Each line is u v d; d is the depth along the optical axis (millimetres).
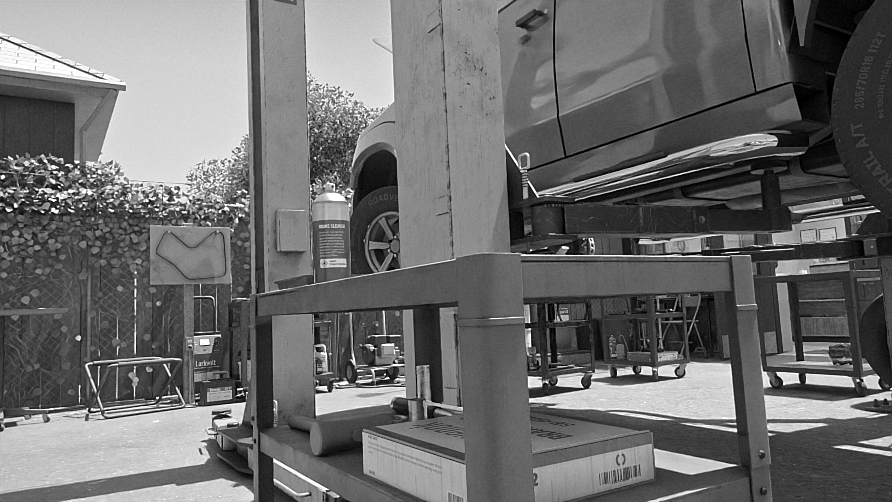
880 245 3702
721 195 2726
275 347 3101
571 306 8710
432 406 1331
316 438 1037
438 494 726
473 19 2011
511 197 2028
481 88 1999
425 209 2006
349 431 1052
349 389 6153
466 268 648
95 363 5429
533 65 2778
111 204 5871
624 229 1998
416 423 925
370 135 4157
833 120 1710
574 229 1937
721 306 7422
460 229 1903
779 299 8106
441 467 722
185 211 6230
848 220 7122
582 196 2426
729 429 3459
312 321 3212
